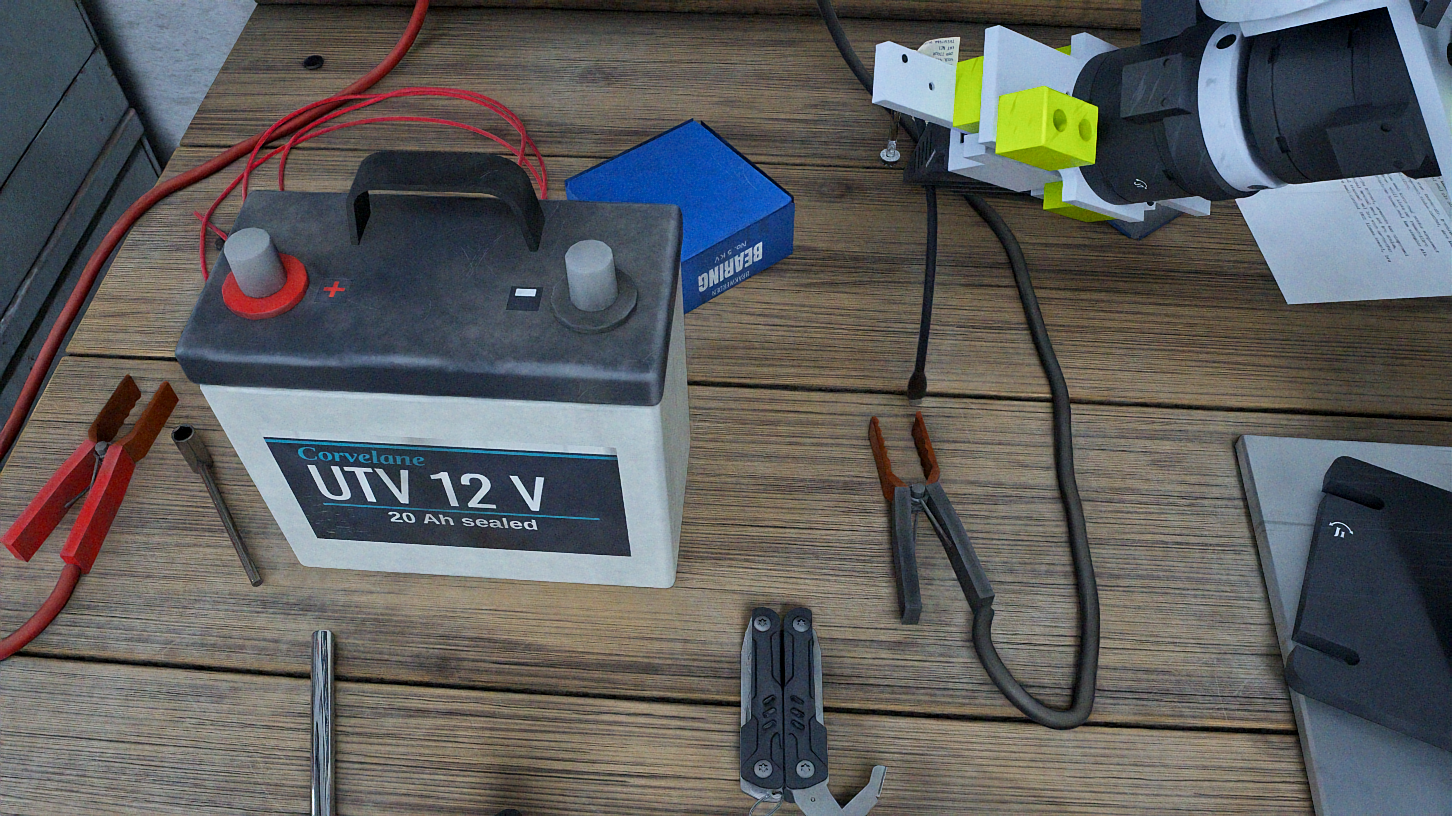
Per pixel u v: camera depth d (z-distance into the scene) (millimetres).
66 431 586
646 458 445
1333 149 341
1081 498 556
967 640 510
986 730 484
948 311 630
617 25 798
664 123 732
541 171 704
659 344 413
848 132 725
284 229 451
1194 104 375
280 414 439
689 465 570
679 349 491
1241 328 621
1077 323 624
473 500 476
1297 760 474
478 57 778
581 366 406
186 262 660
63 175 831
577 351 410
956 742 481
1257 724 485
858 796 454
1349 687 471
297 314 423
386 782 473
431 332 416
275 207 458
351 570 535
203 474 558
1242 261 653
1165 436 578
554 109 742
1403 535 516
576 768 476
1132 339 617
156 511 556
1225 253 657
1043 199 485
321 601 525
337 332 417
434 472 462
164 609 523
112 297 644
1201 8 391
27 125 786
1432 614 491
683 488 547
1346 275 644
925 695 495
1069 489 549
